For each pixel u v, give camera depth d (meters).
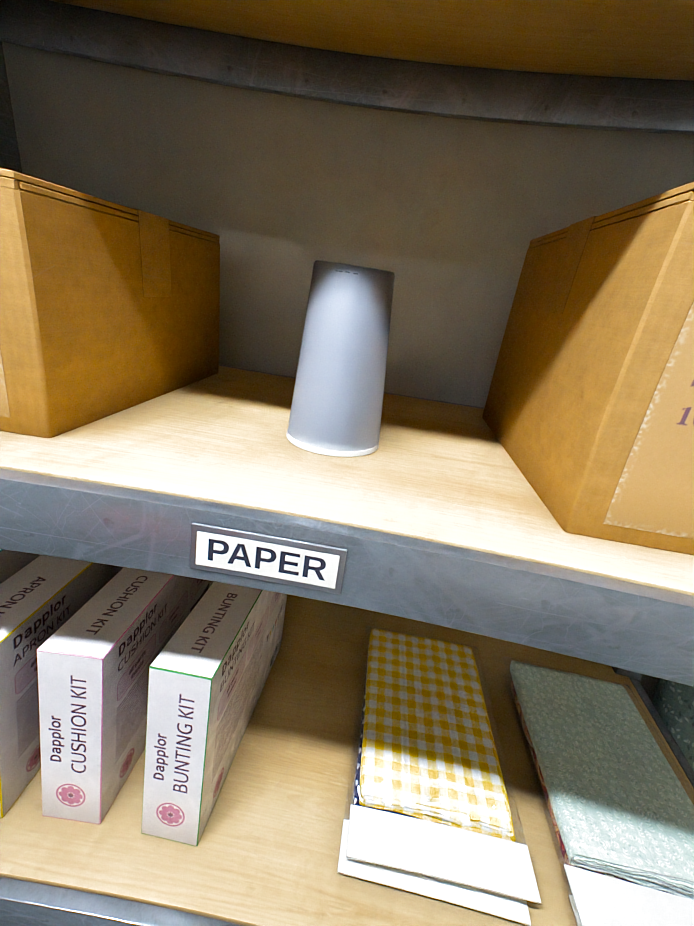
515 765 0.577
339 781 0.528
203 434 0.402
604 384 0.300
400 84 0.547
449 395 0.697
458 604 0.283
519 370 0.477
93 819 0.469
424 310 0.662
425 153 0.603
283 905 0.433
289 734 0.567
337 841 0.479
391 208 0.626
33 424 0.348
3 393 0.342
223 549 0.288
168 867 0.447
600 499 0.310
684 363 0.278
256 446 0.392
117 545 0.298
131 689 0.472
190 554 0.292
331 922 0.427
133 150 0.644
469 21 0.452
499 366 0.558
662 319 0.271
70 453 0.332
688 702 0.699
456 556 0.273
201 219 0.660
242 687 0.507
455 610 0.284
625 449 0.298
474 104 0.544
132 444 0.361
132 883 0.435
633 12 0.416
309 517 0.292
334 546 0.280
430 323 0.666
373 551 0.278
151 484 0.303
